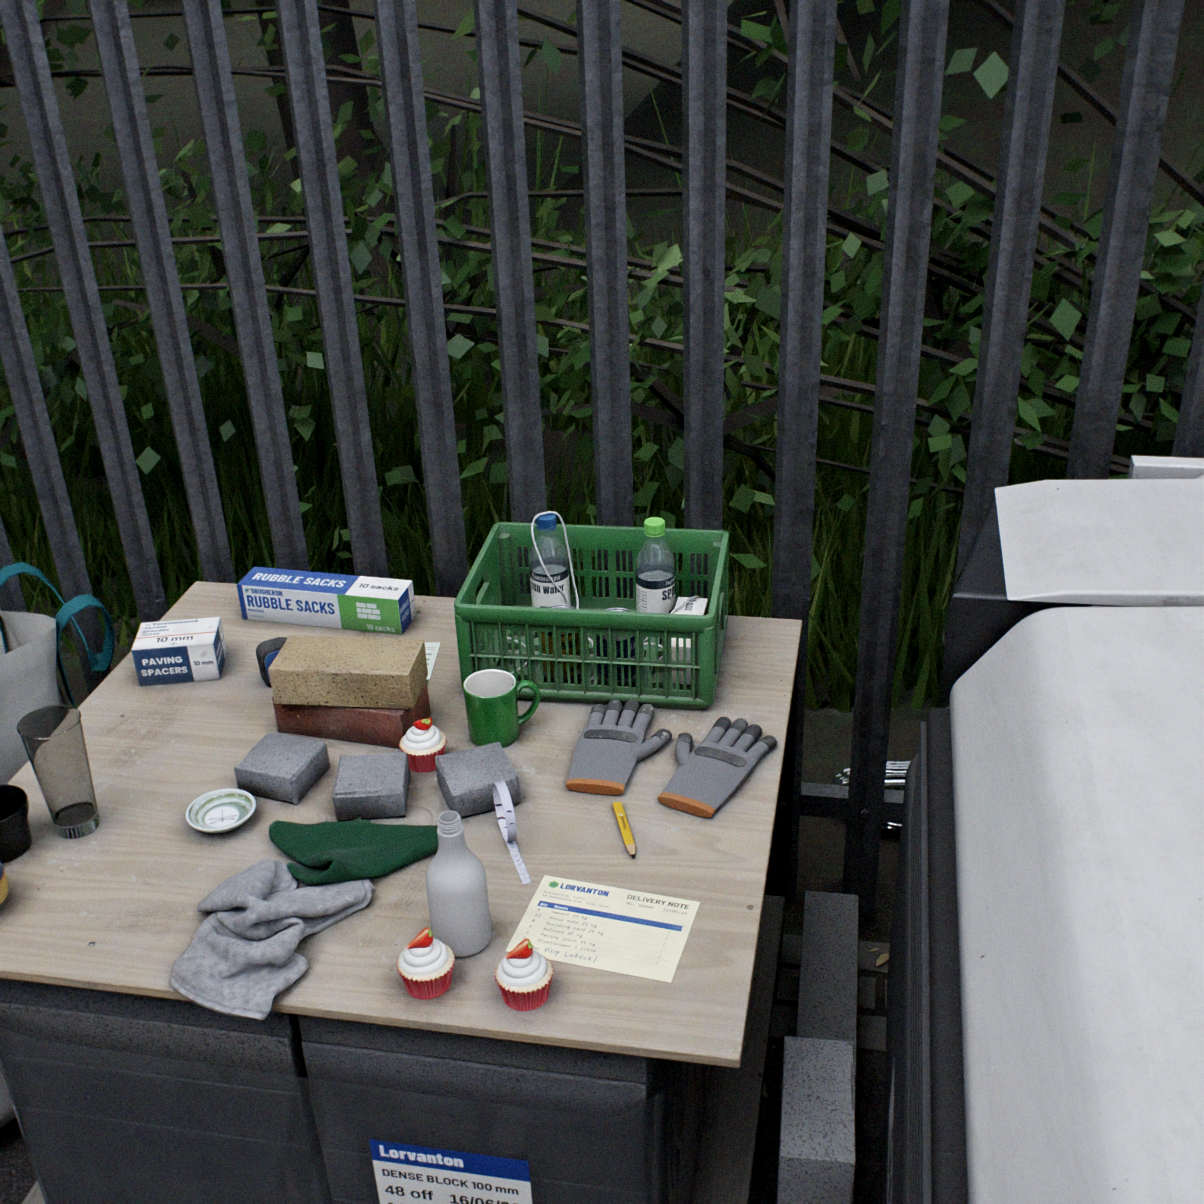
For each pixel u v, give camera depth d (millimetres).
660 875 1834
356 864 1832
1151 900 1276
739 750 2037
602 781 1988
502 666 2177
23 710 2361
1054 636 1698
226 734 2157
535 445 2397
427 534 4402
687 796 1952
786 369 2242
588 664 2158
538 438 2395
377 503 2524
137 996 1777
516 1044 1687
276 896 1780
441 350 2345
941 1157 1221
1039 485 2036
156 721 2195
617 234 2186
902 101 2012
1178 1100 1080
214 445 4634
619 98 2092
